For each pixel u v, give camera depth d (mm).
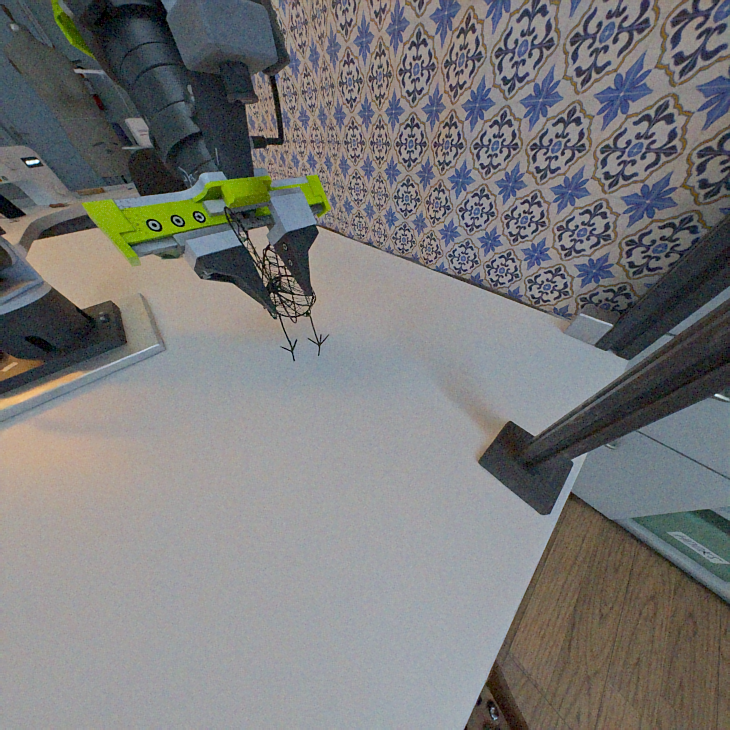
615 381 121
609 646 589
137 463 221
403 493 194
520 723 364
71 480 213
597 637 600
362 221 560
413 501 190
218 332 358
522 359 293
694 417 422
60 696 131
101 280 503
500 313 361
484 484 197
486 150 311
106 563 171
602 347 296
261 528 182
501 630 141
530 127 272
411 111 352
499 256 376
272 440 232
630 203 244
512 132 285
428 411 247
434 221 418
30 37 1805
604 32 208
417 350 312
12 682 135
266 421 247
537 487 183
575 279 314
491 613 146
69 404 274
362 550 170
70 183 3126
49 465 224
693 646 584
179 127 141
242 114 141
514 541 170
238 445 230
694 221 220
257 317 381
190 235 161
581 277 308
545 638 602
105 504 198
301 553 170
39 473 219
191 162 153
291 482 204
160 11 128
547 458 168
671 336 387
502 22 241
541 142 273
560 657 580
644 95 207
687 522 567
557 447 160
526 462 192
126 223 139
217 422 249
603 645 591
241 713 125
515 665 575
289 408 257
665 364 92
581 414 131
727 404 382
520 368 283
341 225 627
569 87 237
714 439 418
